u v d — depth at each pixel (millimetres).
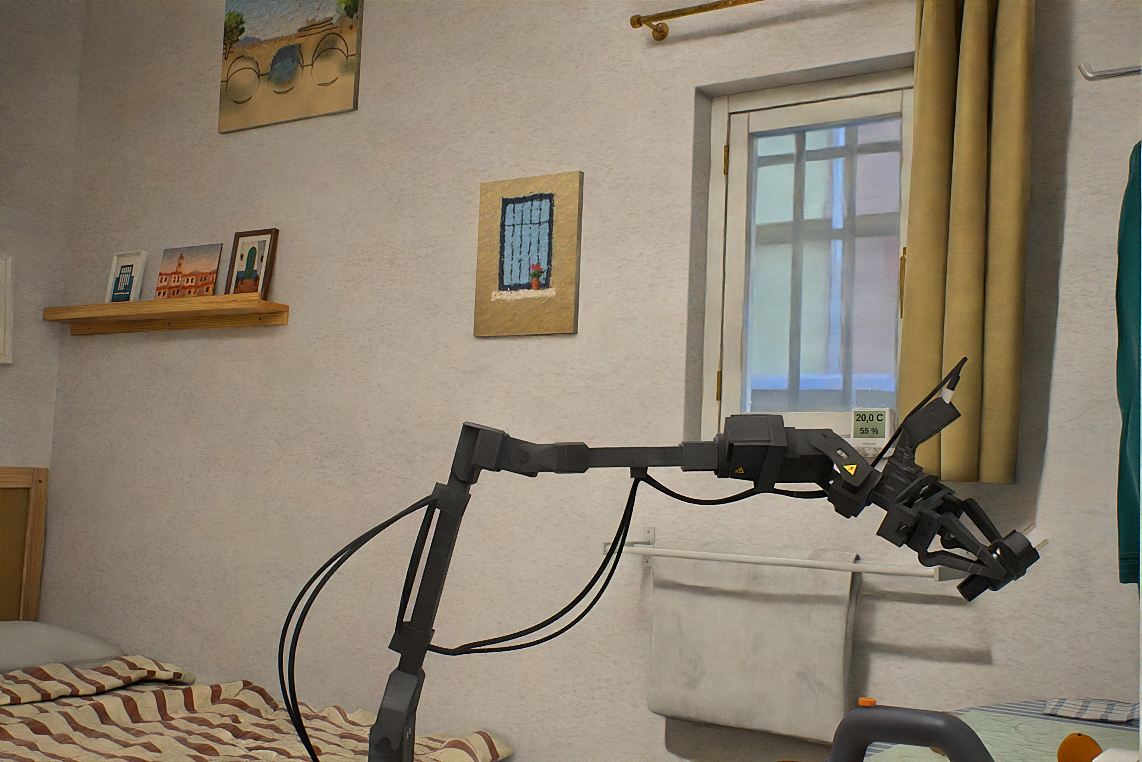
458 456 1239
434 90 2920
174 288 3353
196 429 3281
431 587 1232
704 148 2555
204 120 3380
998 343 2020
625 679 2487
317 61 3125
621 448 1245
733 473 1254
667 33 2567
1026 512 2086
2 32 3519
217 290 3285
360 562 2913
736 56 2476
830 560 2185
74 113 3708
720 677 2267
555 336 2660
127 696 2720
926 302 2061
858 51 2332
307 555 3011
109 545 3439
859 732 989
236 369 3215
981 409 2035
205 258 3310
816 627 2168
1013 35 2033
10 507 3499
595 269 2618
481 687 2684
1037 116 2136
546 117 2728
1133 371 1445
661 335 2514
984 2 2073
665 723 2427
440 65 2917
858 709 1000
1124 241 1458
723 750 2354
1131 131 2049
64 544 3553
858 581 2191
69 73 3695
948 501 1232
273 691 3033
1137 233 1455
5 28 3527
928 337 2057
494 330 2731
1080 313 2067
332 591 2954
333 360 3023
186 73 3442
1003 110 2043
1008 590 2090
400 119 2972
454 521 1238
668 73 2562
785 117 2484
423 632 1227
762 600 2247
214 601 3180
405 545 2841
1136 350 1434
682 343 2485
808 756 2259
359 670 2883
